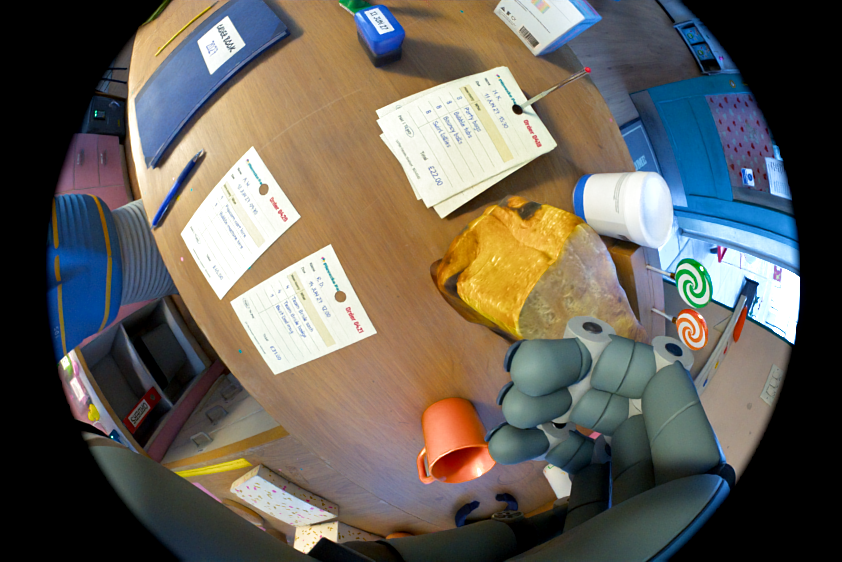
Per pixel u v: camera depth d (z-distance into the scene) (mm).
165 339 937
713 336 509
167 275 661
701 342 193
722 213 829
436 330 312
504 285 164
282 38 201
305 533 381
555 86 161
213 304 271
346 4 192
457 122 246
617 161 292
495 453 113
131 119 168
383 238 282
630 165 295
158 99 168
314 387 312
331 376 311
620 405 94
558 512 89
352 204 270
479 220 231
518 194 287
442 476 268
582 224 145
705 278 167
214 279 264
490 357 330
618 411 93
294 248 272
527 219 182
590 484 84
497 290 166
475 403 345
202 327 275
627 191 200
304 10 193
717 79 322
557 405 105
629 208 199
